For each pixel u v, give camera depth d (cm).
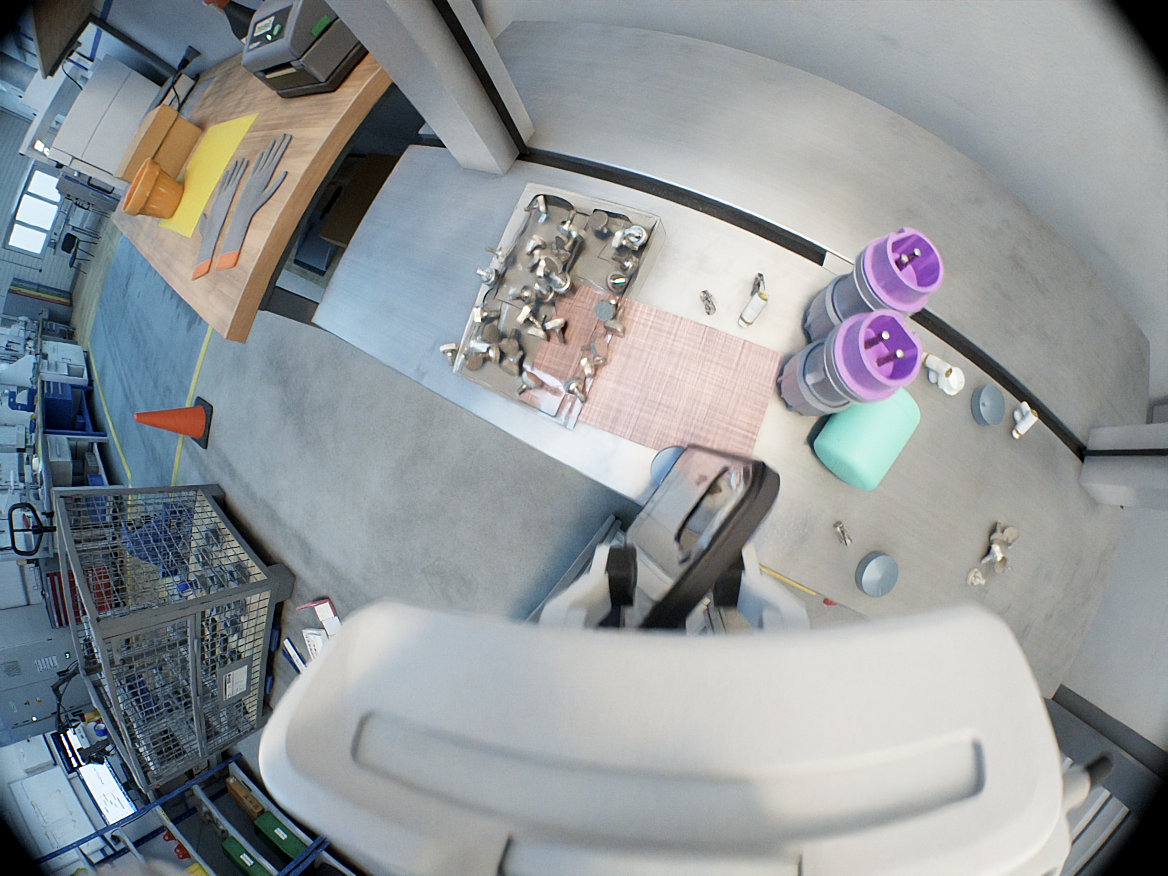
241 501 157.5
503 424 40.0
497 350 37.6
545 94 41.5
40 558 127.1
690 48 37.3
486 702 7.7
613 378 37.6
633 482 36.8
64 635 135.8
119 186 83.0
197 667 96.3
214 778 146.5
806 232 33.9
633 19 41.5
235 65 60.3
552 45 42.0
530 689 8.0
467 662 8.9
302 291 152.8
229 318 42.3
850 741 5.2
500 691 8.0
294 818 152.9
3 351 181.2
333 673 8.2
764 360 34.4
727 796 5.1
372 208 46.5
